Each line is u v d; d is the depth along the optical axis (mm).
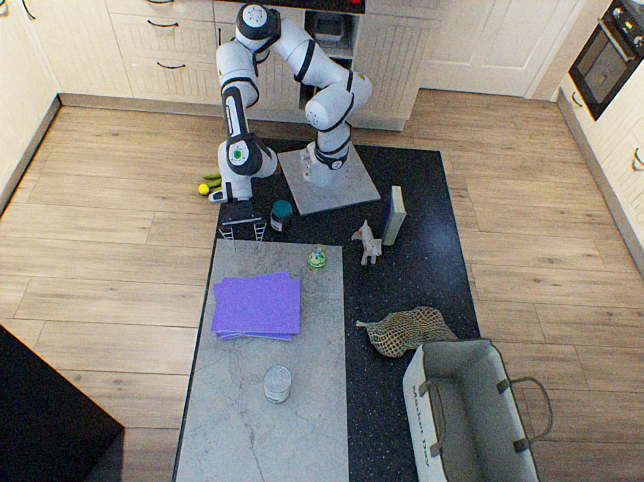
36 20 2509
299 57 1305
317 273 1397
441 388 1217
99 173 2746
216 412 1130
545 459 1997
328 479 1063
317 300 1342
